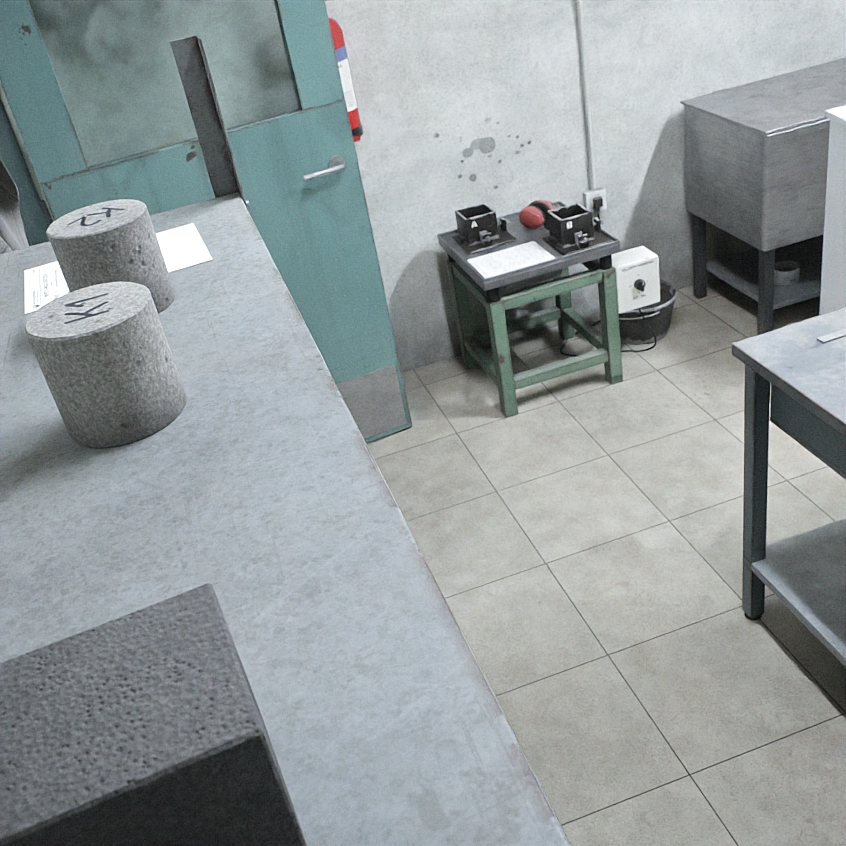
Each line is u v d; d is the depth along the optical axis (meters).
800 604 2.250
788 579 2.324
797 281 3.710
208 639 0.415
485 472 3.252
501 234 3.516
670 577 2.683
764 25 3.687
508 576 2.798
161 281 0.985
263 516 0.658
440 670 0.513
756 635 2.455
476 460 3.321
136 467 0.740
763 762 2.145
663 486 3.027
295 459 0.712
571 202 3.799
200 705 0.384
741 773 2.131
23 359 0.949
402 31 3.306
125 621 0.435
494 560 2.868
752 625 2.485
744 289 3.747
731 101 3.547
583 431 3.359
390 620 0.551
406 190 3.577
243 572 0.610
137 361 0.750
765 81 3.687
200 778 0.366
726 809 2.064
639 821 2.075
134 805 0.360
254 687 0.525
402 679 0.512
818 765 2.116
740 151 3.385
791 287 3.691
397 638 0.538
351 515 0.642
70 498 0.719
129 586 0.618
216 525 0.658
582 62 3.527
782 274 3.688
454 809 0.440
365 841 0.434
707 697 2.319
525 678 2.465
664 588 2.651
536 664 2.498
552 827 0.424
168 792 0.363
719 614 2.536
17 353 0.964
